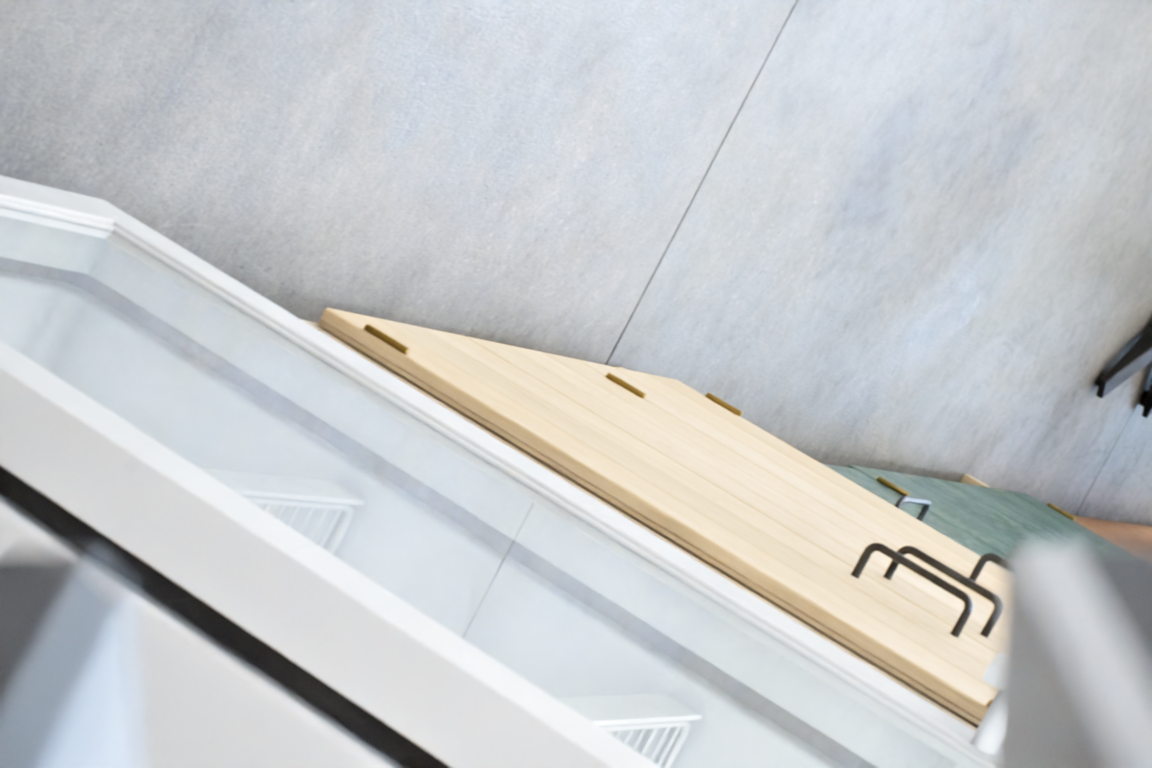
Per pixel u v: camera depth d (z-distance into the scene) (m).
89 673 0.134
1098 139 4.623
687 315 3.646
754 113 3.513
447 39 2.845
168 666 1.551
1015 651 0.144
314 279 2.863
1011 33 4.082
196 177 2.608
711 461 3.032
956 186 4.203
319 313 2.903
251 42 2.575
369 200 2.875
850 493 3.323
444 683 1.485
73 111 2.414
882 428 4.457
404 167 2.899
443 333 2.962
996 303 4.609
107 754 0.139
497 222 3.115
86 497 1.579
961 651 2.677
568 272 3.313
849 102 3.733
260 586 1.532
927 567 3.072
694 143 3.417
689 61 3.301
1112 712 0.123
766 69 3.480
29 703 0.126
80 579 0.142
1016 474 5.164
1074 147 4.546
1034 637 0.138
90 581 0.142
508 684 1.495
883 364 4.320
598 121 3.191
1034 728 0.138
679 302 3.606
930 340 4.439
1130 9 4.443
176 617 1.563
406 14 2.762
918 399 4.528
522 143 3.074
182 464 1.599
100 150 2.471
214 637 1.562
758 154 3.582
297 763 1.516
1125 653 0.130
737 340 3.817
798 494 3.114
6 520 1.599
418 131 2.887
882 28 3.703
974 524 4.144
